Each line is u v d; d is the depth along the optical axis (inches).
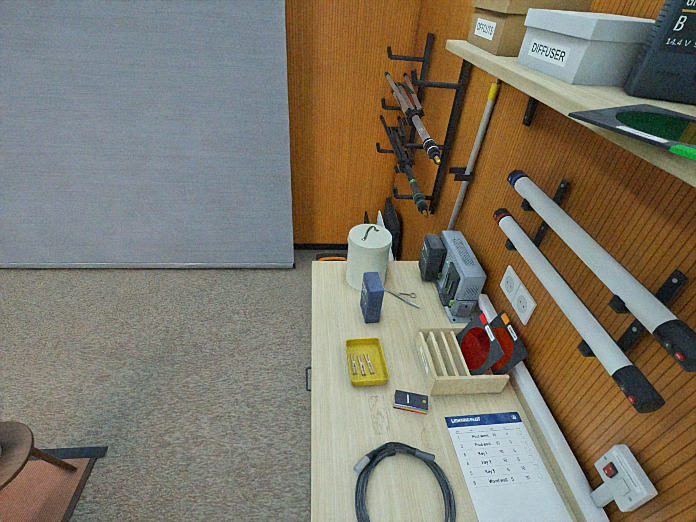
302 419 73.53
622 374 24.27
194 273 106.49
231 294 100.53
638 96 21.16
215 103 79.13
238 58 74.14
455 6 61.37
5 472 50.21
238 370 81.63
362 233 50.64
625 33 21.34
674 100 20.56
